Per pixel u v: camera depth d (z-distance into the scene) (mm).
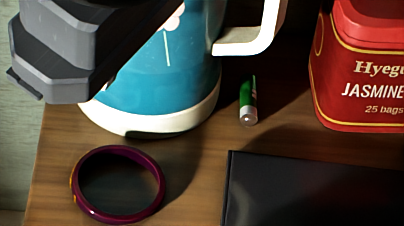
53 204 693
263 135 759
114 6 450
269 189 710
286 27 839
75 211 691
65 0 468
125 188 709
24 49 498
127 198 704
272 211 697
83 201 683
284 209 700
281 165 727
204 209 705
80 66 498
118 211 695
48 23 480
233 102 779
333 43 716
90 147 731
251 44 684
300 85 800
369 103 744
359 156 756
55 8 467
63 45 489
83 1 447
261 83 797
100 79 512
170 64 685
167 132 741
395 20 685
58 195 698
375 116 756
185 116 736
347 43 699
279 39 834
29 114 927
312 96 790
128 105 716
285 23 836
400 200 717
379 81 725
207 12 666
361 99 739
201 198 711
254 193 706
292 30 842
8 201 1035
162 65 684
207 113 758
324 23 745
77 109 755
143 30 522
